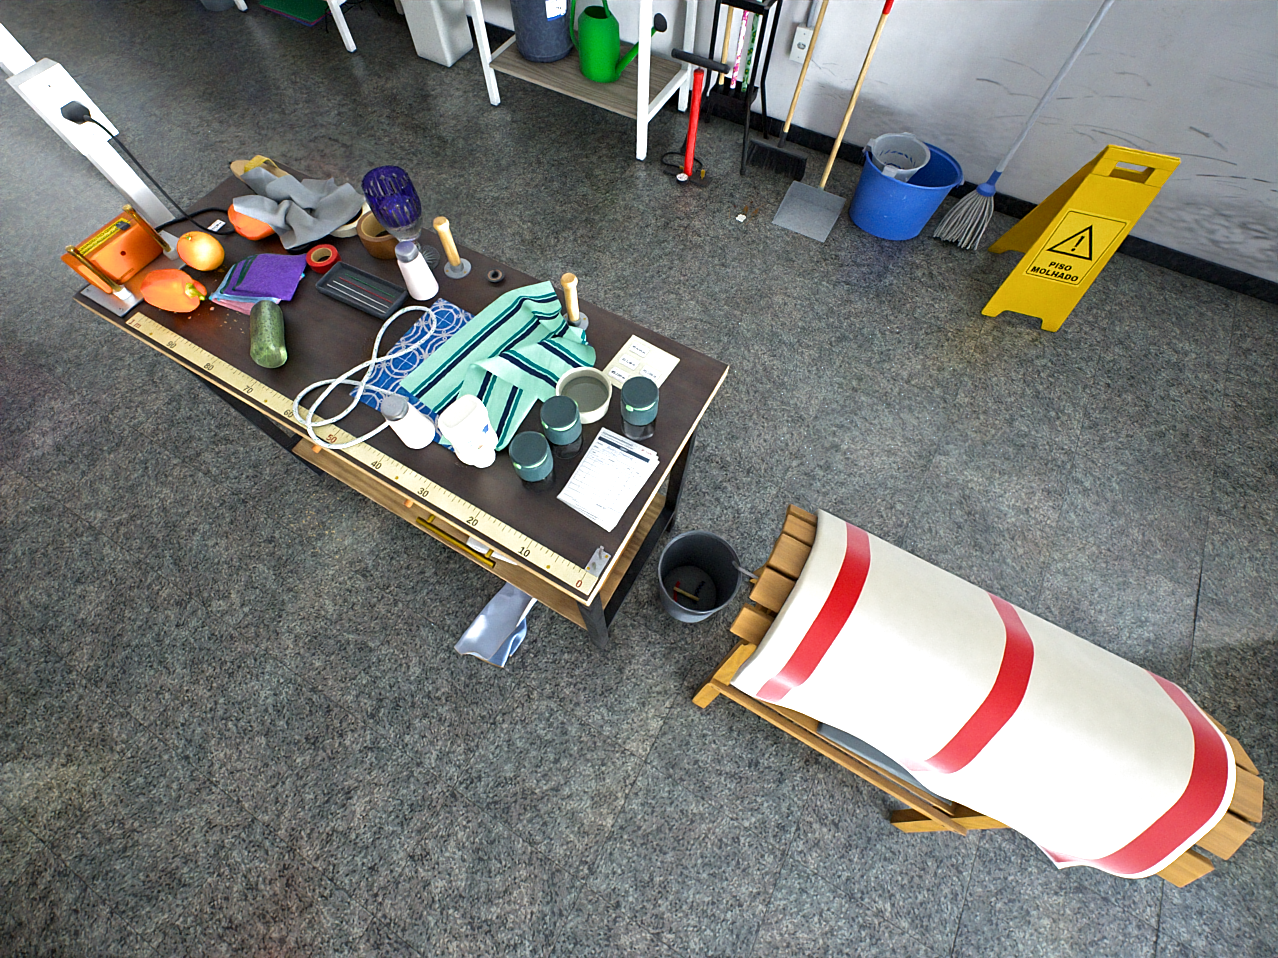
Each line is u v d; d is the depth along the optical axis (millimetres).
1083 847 810
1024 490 1804
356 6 3124
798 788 1440
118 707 1538
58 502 1809
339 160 2547
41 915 1338
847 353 2049
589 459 901
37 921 1333
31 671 1581
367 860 1379
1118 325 2097
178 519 1780
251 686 1559
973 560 1703
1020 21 1871
